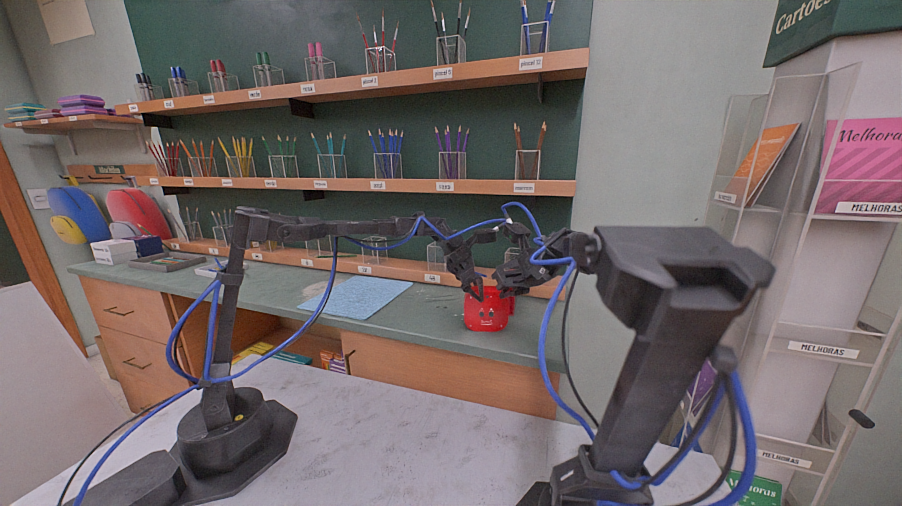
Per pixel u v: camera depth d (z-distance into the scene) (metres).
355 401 0.666
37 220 1.874
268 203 1.409
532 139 0.959
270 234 0.476
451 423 0.608
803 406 0.608
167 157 1.556
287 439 0.565
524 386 0.705
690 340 0.200
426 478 0.502
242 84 1.275
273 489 0.486
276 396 0.682
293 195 1.346
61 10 1.549
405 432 0.588
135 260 1.288
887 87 0.458
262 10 1.151
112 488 0.436
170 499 0.455
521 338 0.733
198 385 0.463
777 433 0.638
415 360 0.794
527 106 0.938
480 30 0.924
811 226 0.530
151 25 1.353
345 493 0.479
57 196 1.742
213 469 0.496
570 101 0.896
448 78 0.858
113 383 1.869
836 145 0.484
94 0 1.456
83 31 1.537
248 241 0.462
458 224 1.121
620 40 0.835
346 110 1.147
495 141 0.998
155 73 1.425
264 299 0.957
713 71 0.789
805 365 0.588
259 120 1.296
